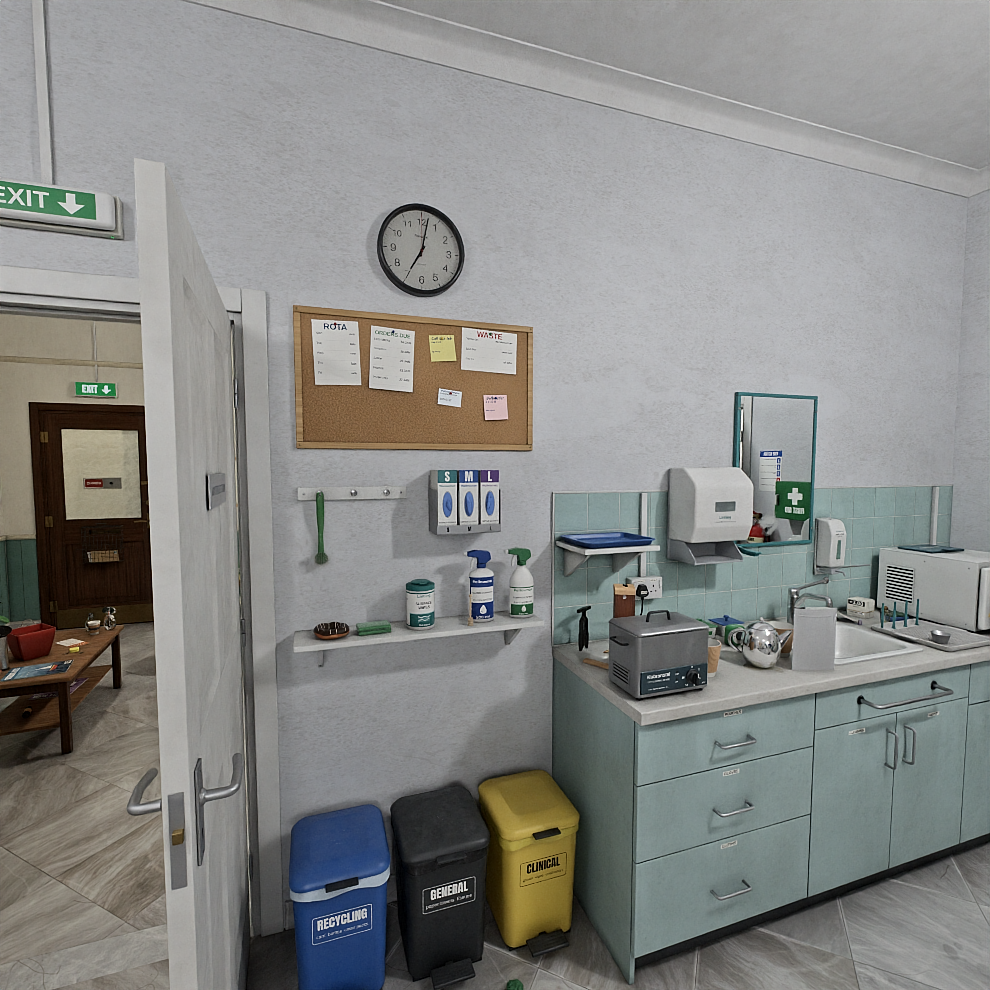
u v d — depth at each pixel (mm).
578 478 2072
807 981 1622
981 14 1697
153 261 786
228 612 1441
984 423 2654
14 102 1439
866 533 2597
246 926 1641
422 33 1743
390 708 1884
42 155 1453
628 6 1666
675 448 2211
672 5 1663
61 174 1482
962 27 1747
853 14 1696
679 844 1614
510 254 1924
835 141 2335
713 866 1664
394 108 1762
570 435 2049
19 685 2787
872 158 2438
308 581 1766
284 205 1672
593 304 2046
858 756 1849
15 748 2958
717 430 2276
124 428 5134
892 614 2397
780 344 2359
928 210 2611
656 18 1711
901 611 2463
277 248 1673
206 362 1169
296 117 1667
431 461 1877
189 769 849
